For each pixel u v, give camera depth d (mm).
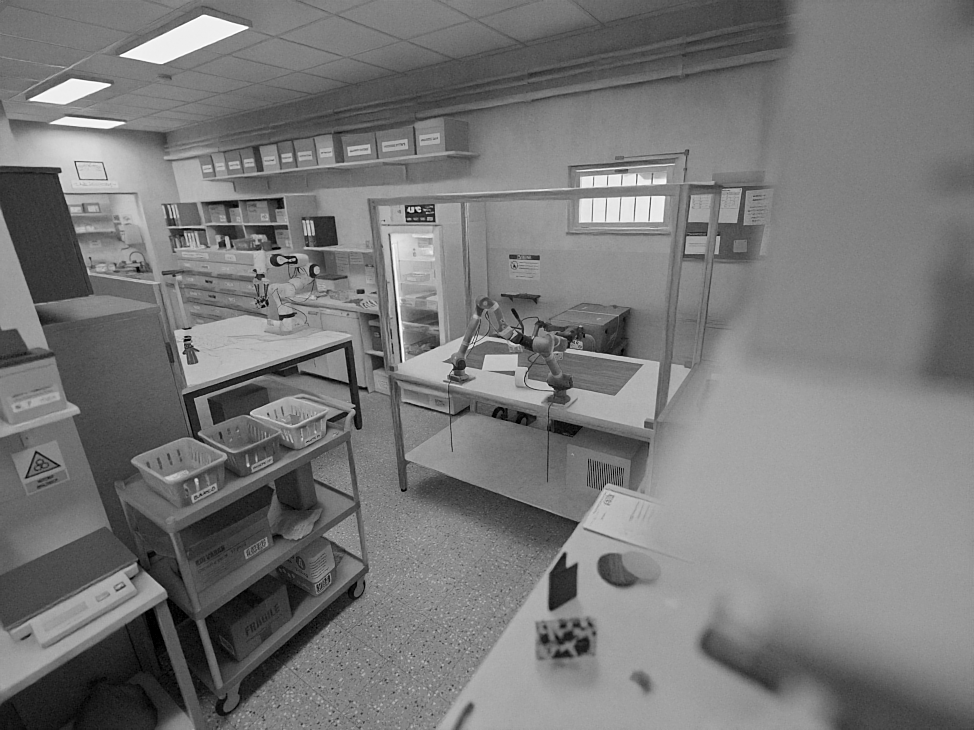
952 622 87
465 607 2184
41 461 1504
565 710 871
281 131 5233
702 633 450
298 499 2073
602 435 2642
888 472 129
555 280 3862
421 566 2440
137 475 1724
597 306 3618
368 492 3085
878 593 93
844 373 192
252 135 5540
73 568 1425
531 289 4013
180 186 6794
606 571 1174
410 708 1755
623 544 1282
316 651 1993
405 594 2268
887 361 183
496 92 3689
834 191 178
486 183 3967
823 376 197
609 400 2286
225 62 3583
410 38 3194
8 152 4542
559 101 3436
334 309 4610
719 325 3256
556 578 1054
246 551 1792
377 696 1802
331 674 1893
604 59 3189
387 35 3121
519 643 1006
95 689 1503
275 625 1912
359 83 4336
